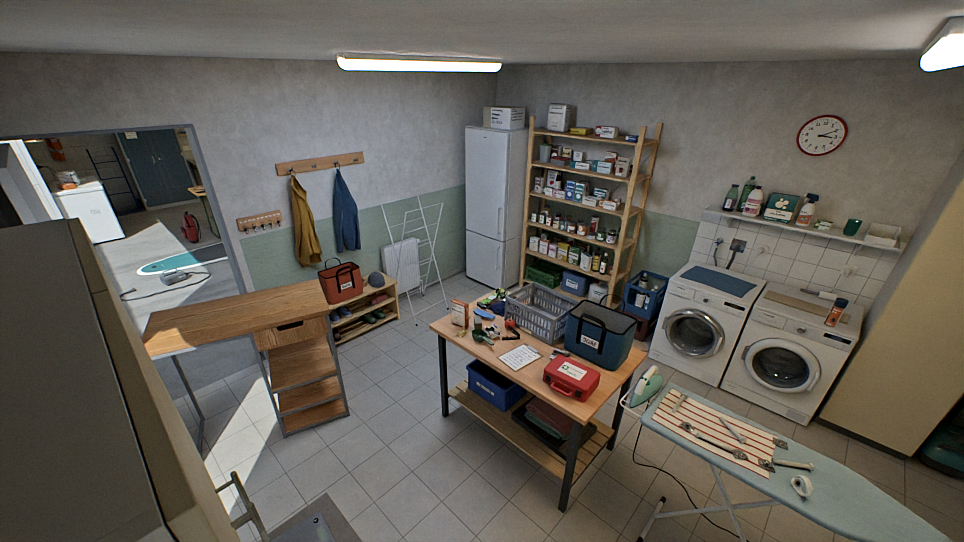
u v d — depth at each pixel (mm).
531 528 2295
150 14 700
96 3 590
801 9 614
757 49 1580
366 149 3646
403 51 1845
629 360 2317
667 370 3525
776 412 3061
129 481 269
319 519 1415
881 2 552
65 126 2249
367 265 4102
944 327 2295
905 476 2603
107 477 271
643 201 3792
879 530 1438
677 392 2056
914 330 2389
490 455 2733
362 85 3413
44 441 297
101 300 486
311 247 3444
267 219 3204
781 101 2868
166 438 303
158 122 2532
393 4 586
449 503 2426
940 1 542
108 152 7158
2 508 252
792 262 3152
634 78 3503
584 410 1971
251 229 3160
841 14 662
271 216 3219
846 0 538
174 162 7542
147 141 7157
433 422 2989
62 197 5577
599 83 3731
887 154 2592
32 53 2076
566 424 2491
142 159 7192
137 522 244
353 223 3714
